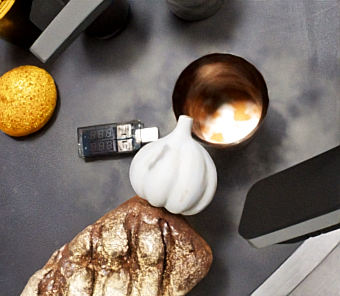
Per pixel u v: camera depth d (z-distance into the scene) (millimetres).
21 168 432
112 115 418
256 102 373
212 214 388
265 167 383
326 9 388
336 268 507
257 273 373
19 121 406
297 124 382
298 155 379
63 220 416
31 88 403
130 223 310
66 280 305
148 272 296
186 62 410
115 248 295
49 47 95
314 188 114
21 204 427
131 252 304
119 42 426
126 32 426
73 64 434
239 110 391
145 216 308
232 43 403
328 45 384
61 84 434
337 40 383
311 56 386
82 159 419
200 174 283
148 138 399
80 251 300
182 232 306
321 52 385
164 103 409
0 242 428
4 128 415
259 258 375
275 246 373
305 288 512
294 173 125
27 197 427
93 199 412
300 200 115
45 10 92
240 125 389
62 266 310
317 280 510
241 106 391
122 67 422
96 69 428
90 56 431
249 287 373
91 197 413
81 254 302
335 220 106
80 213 413
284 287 364
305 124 380
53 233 417
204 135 395
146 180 283
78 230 412
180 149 286
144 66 418
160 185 278
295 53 389
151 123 409
